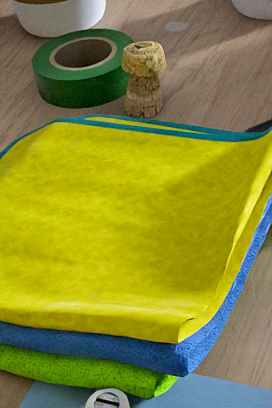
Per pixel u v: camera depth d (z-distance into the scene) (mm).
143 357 311
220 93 490
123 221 379
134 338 315
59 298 344
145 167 409
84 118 456
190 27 560
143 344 313
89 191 400
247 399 318
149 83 471
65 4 557
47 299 344
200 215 374
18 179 416
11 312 337
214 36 545
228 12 569
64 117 494
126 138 431
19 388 339
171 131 431
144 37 558
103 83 492
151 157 415
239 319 351
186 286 339
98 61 534
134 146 424
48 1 553
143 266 354
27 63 553
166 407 320
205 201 382
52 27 568
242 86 493
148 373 313
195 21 565
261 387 322
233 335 345
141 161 413
